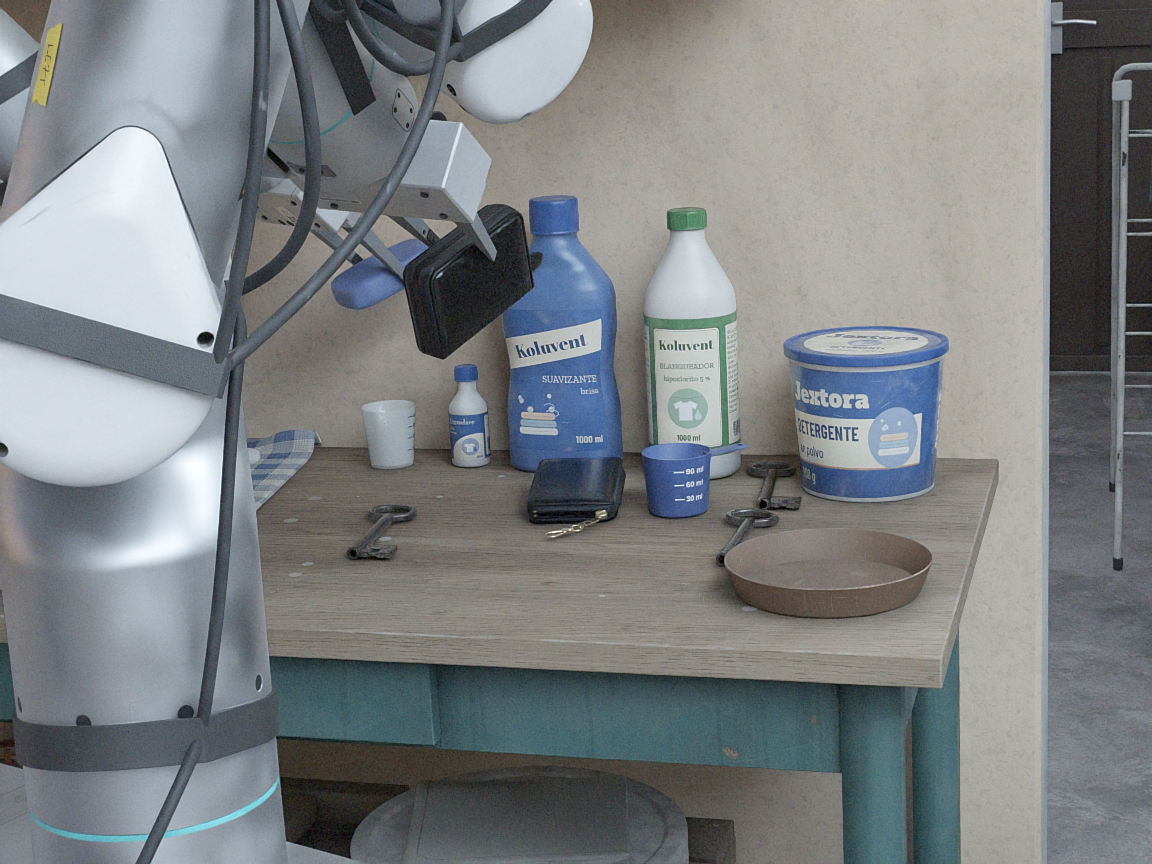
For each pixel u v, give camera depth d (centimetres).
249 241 83.0
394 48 119.9
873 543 161.5
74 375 83.6
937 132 187.4
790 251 193.7
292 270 208.0
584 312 190.1
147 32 82.1
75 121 83.1
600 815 186.3
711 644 145.1
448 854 180.0
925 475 180.9
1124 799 297.0
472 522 179.8
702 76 192.0
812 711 148.1
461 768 216.3
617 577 161.8
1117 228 427.0
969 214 188.4
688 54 191.9
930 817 194.8
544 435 193.9
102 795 95.0
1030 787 199.9
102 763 94.0
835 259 192.7
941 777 193.6
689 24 191.2
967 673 198.9
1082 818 291.4
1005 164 186.5
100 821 95.3
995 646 197.5
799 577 158.2
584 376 191.9
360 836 186.3
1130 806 294.6
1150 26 554.2
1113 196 423.6
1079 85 564.3
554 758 213.1
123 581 92.6
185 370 83.8
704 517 177.7
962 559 162.0
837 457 179.2
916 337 183.2
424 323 150.6
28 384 83.5
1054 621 375.2
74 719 94.4
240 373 92.5
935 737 192.8
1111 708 332.0
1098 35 558.3
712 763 151.2
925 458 180.3
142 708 94.0
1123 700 335.1
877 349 178.7
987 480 185.1
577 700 153.0
